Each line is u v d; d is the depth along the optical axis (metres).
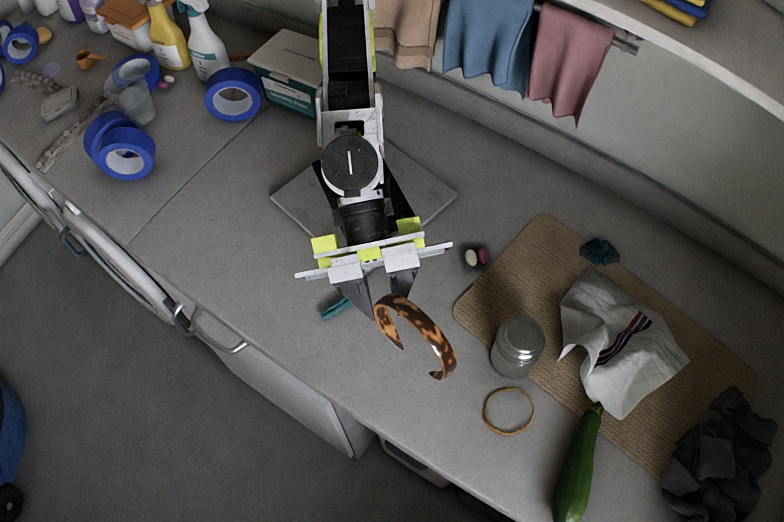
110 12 1.230
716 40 0.492
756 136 0.732
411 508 1.611
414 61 0.971
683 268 0.950
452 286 0.947
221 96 1.189
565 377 0.859
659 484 0.768
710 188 0.880
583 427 0.789
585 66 0.777
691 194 0.921
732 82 0.475
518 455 0.807
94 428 1.738
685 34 0.493
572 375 0.860
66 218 1.347
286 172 1.075
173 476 1.664
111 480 1.651
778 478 0.744
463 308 0.923
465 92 1.074
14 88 1.284
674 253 0.965
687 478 0.718
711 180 0.865
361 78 0.731
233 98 1.178
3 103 1.256
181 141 1.129
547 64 0.812
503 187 1.043
